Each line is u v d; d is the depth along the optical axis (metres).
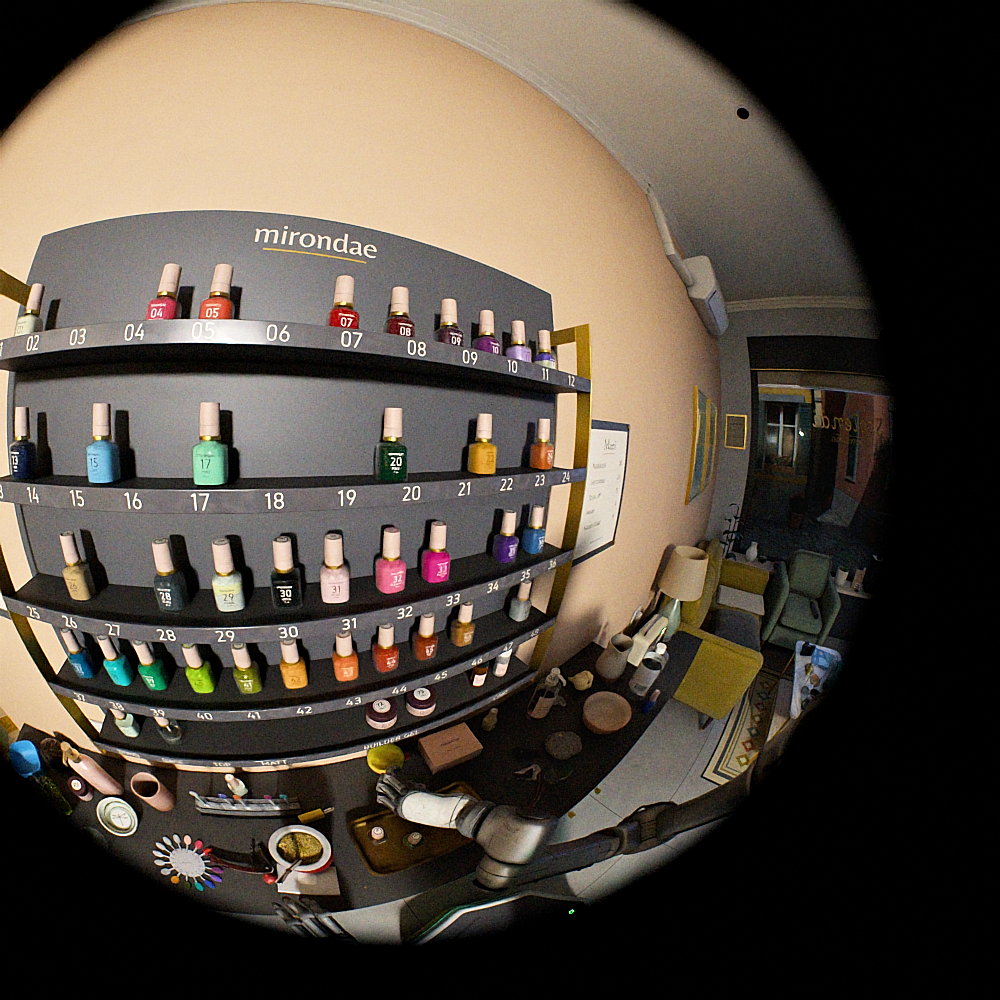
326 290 0.289
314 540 0.308
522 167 0.418
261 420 0.277
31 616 0.104
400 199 0.326
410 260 0.324
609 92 0.352
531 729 0.423
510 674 0.409
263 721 0.287
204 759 0.181
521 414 0.414
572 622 0.603
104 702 0.132
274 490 0.211
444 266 0.343
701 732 0.414
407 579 0.331
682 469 0.936
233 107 0.202
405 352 0.244
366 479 0.298
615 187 0.622
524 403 0.415
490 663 0.446
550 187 0.455
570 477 0.354
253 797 0.229
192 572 0.255
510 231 0.407
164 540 0.214
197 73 0.143
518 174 0.413
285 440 0.288
